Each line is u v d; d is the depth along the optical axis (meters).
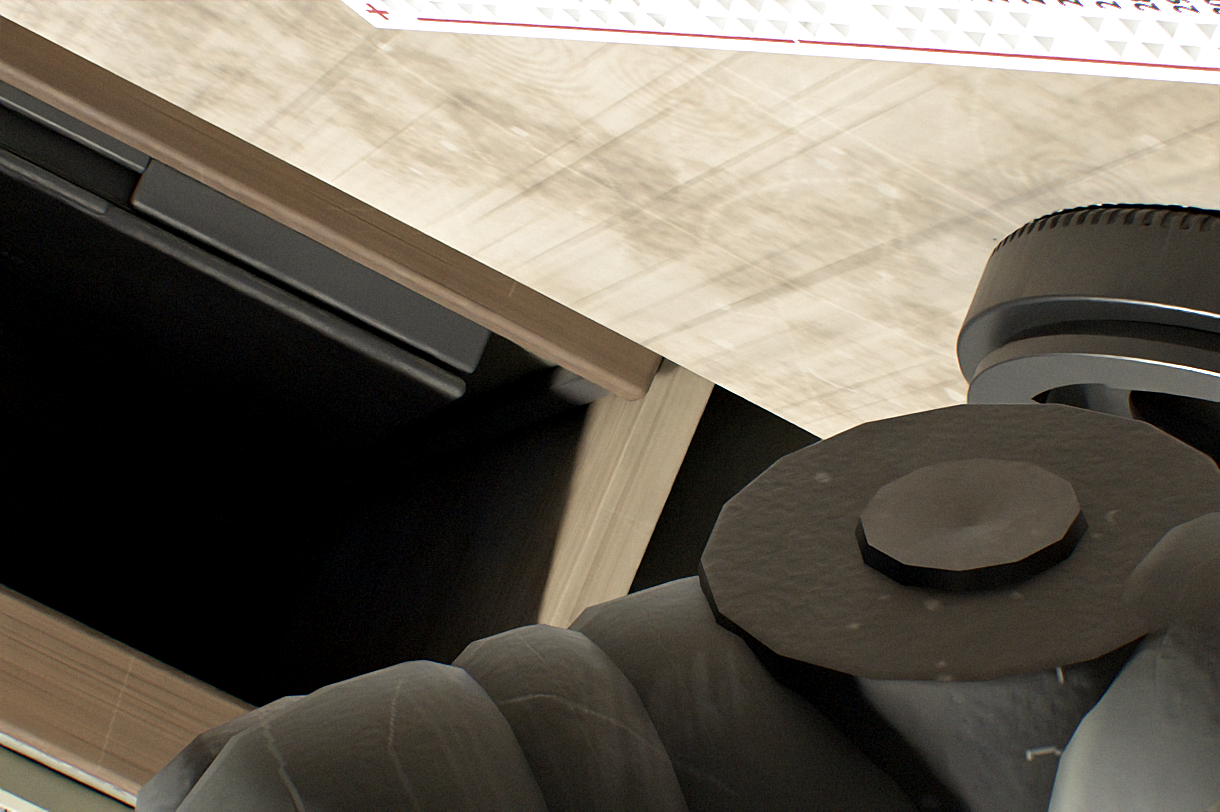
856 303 0.279
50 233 1.059
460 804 0.084
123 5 0.284
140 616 1.519
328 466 1.221
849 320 0.284
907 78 0.228
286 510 1.442
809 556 0.090
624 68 0.249
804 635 0.087
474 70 0.263
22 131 1.020
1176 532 0.088
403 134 0.286
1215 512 0.089
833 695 0.085
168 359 1.161
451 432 1.177
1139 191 0.230
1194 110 0.213
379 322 1.036
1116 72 0.192
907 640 0.086
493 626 1.057
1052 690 0.084
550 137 0.271
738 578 0.089
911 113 0.234
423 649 1.127
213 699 0.944
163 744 0.938
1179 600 0.085
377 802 0.084
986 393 0.249
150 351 1.161
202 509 1.453
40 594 1.506
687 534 1.198
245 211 1.028
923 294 0.269
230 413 1.203
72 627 0.934
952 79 0.225
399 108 0.280
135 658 0.938
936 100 0.230
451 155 0.286
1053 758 0.085
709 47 0.215
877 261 0.266
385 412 1.100
